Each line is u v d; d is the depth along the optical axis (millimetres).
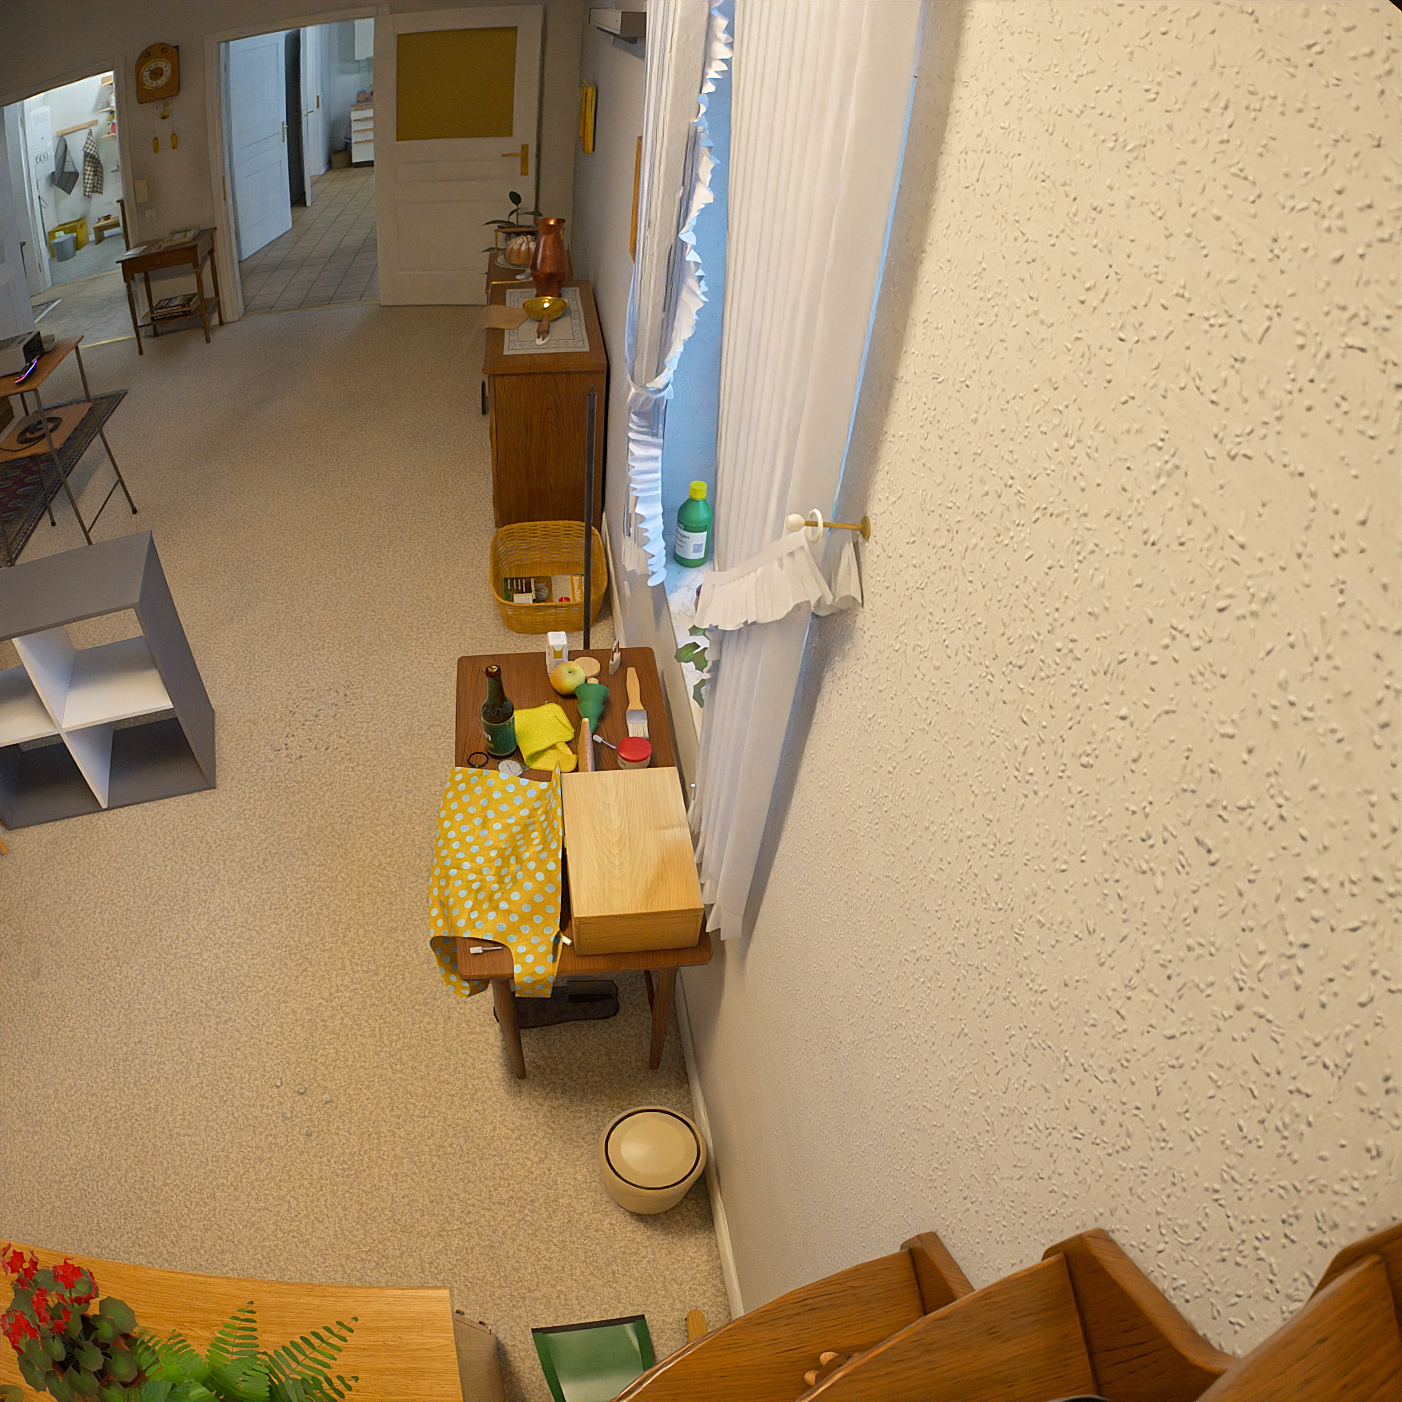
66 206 6615
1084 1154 471
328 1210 1711
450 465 3753
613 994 2144
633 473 1747
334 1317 981
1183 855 399
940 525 654
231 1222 1645
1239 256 301
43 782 2416
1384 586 262
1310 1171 283
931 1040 711
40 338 2598
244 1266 1575
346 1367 928
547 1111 1950
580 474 3219
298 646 2932
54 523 3374
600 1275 1682
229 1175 1726
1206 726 380
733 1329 633
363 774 2584
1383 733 268
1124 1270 394
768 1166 1317
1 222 3804
